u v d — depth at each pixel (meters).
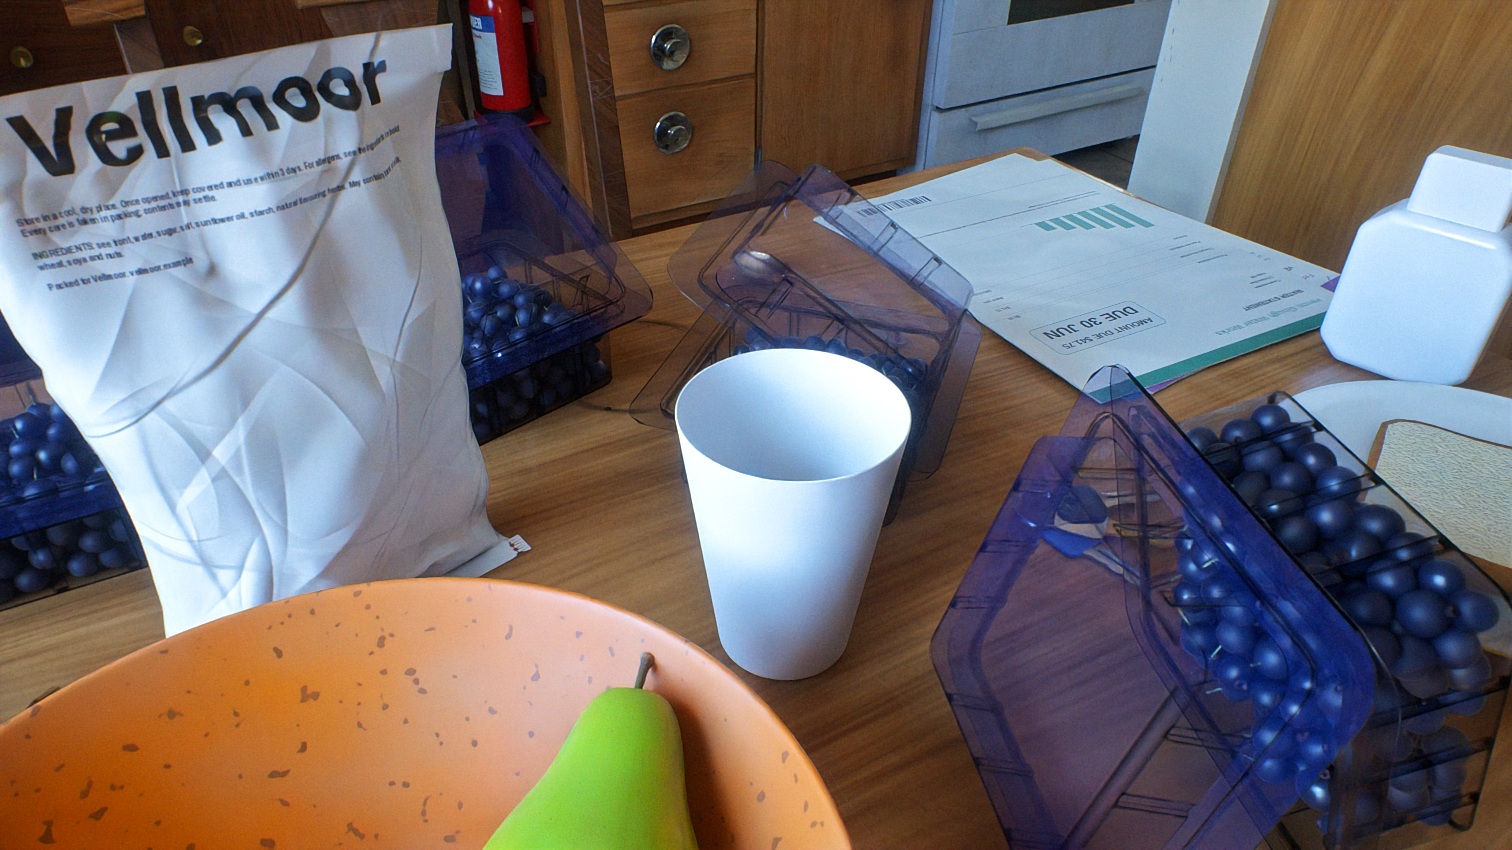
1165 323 0.617
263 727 0.306
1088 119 2.769
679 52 2.080
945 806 0.351
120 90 0.280
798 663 0.386
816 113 2.361
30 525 0.410
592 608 0.309
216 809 0.299
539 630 0.313
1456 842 0.345
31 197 0.278
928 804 0.352
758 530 0.337
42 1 1.689
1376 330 0.567
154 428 0.313
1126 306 0.633
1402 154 1.049
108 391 0.304
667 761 0.271
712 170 2.292
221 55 1.852
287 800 0.308
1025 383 0.568
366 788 0.316
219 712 0.301
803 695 0.389
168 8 1.778
